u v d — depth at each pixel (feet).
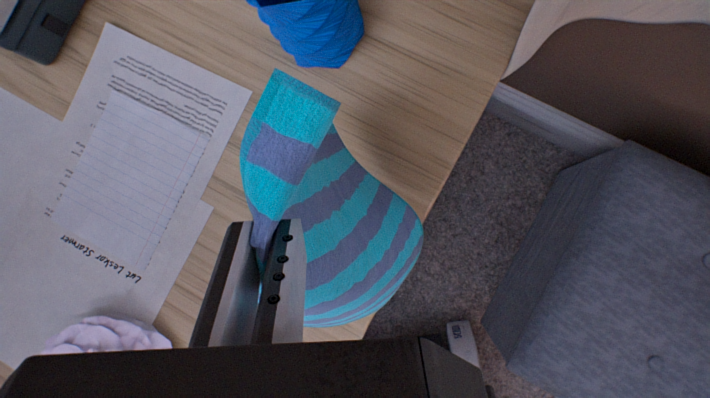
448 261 3.728
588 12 1.424
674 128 2.578
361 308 1.003
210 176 1.412
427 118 1.348
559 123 3.249
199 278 1.399
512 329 2.604
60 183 1.467
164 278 1.411
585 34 2.151
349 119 1.375
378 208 1.097
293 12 1.029
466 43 1.348
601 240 2.246
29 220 1.471
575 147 3.505
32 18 1.354
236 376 0.355
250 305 0.532
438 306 3.717
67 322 1.439
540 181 3.682
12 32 1.313
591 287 2.224
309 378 0.351
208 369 0.360
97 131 1.460
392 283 1.128
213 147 1.416
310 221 0.690
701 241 2.185
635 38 1.991
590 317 2.207
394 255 1.064
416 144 1.347
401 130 1.355
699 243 2.186
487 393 0.405
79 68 1.485
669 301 2.159
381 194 1.209
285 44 1.307
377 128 1.363
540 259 2.784
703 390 2.123
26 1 1.309
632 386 2.171
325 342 0.373
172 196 1.419
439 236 3.748
